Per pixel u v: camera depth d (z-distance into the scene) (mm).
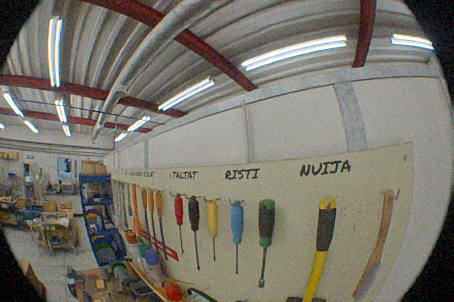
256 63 1788
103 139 5338
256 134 380
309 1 772
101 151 5210
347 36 1090
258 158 372
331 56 1642
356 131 225
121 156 1076
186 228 449
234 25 1320
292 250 248
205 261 391
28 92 837
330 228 173
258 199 313
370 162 175
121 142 6131
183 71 2234
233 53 1901
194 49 1502
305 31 1287
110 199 1287
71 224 1822
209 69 2257
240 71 2384
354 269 143
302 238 241
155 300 544
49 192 2510
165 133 636
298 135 314
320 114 283
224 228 359
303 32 1309
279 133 343
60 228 1509
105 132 5075
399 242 83
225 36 1544
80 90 1750
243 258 316
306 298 153
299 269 226
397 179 127
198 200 421
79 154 4203
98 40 1051
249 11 1117
